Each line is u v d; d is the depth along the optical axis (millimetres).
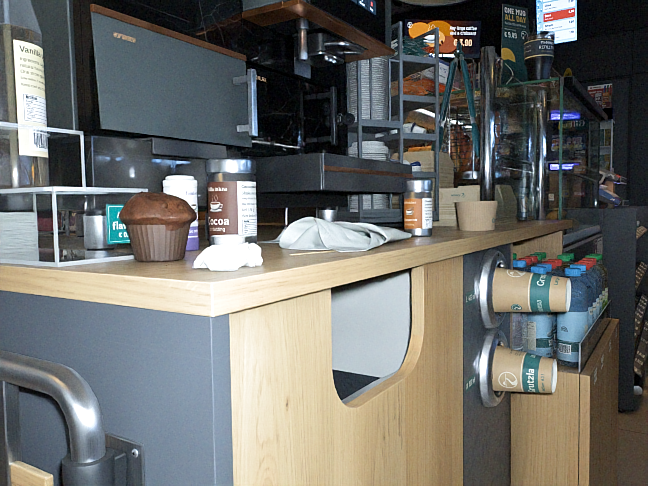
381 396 667
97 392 474
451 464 883
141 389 443
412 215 906
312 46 982
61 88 706
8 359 478
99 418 433
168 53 762
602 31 4585
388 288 978
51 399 512
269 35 963
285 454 504
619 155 4606
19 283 526
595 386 1178
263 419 476
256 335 466
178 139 778
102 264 535
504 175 1664
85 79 680
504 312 1056
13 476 490
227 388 413
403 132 1247
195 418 412
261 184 907
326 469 564
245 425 456
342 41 959
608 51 4588
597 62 4636
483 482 1034
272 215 1357
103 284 458
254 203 765
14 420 494
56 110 714
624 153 4586
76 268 502
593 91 3805
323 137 1089
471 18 5172
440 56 4973
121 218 545
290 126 1021
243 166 744
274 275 452
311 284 498
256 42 934
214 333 400
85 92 682
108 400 467
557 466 1146
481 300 978
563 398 1132
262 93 950
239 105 881
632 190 4555
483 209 1090
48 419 517
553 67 4819
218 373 405
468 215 1101
